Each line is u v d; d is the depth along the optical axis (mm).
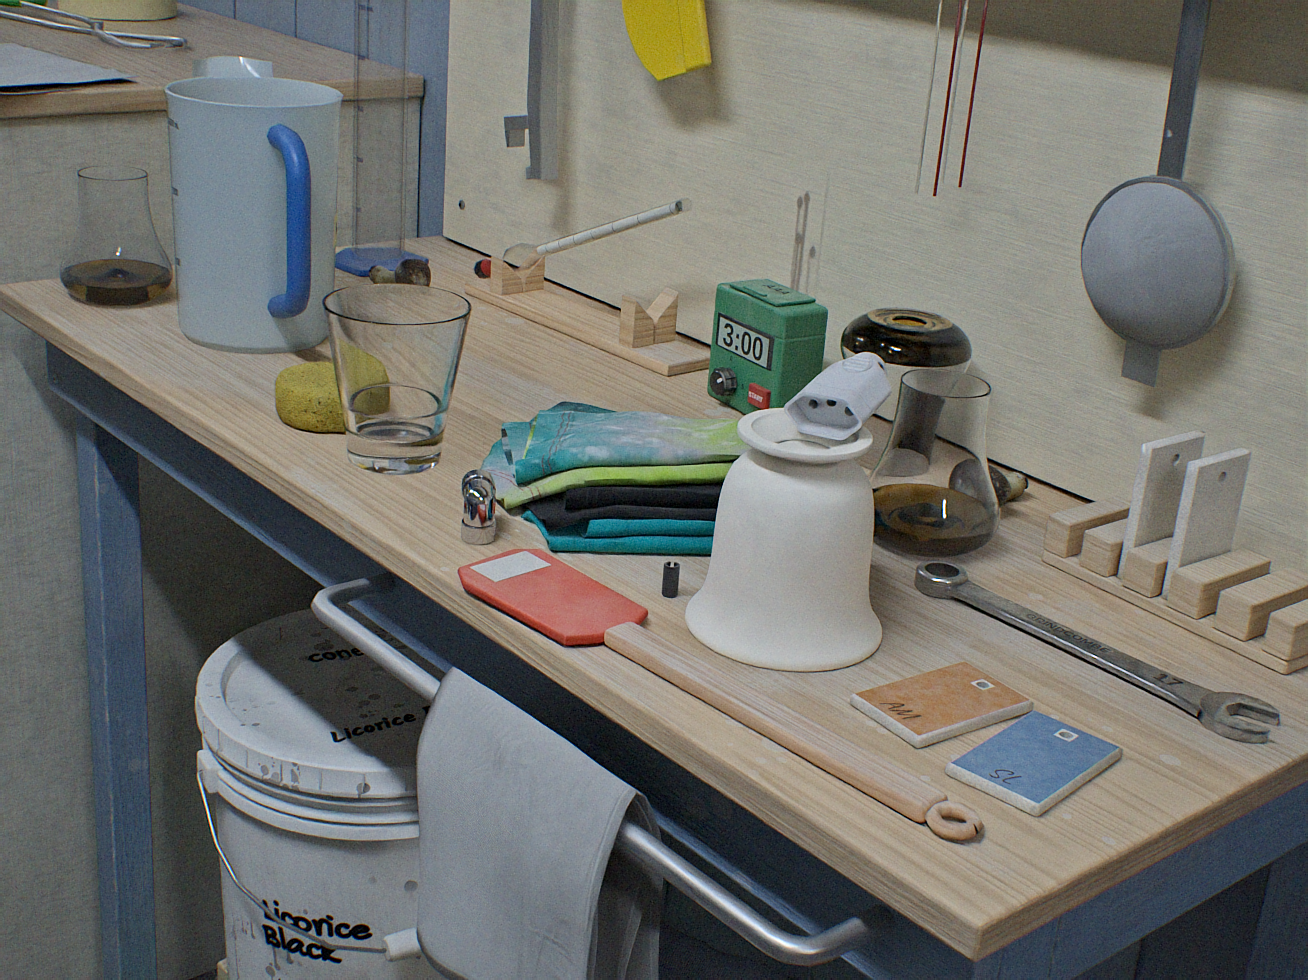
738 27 1252
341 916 1363
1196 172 991
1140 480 948
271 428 1112
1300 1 925
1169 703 853
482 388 1217
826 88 1197
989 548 1018
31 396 1455
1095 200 1047
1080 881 710
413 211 1640
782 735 781
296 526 1109
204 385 1178
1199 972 1115
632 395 1228
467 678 884
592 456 1027
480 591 896
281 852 1353
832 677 852
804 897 793
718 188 1299
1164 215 963
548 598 892
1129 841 734
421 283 1406
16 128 1373
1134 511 955
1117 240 980
